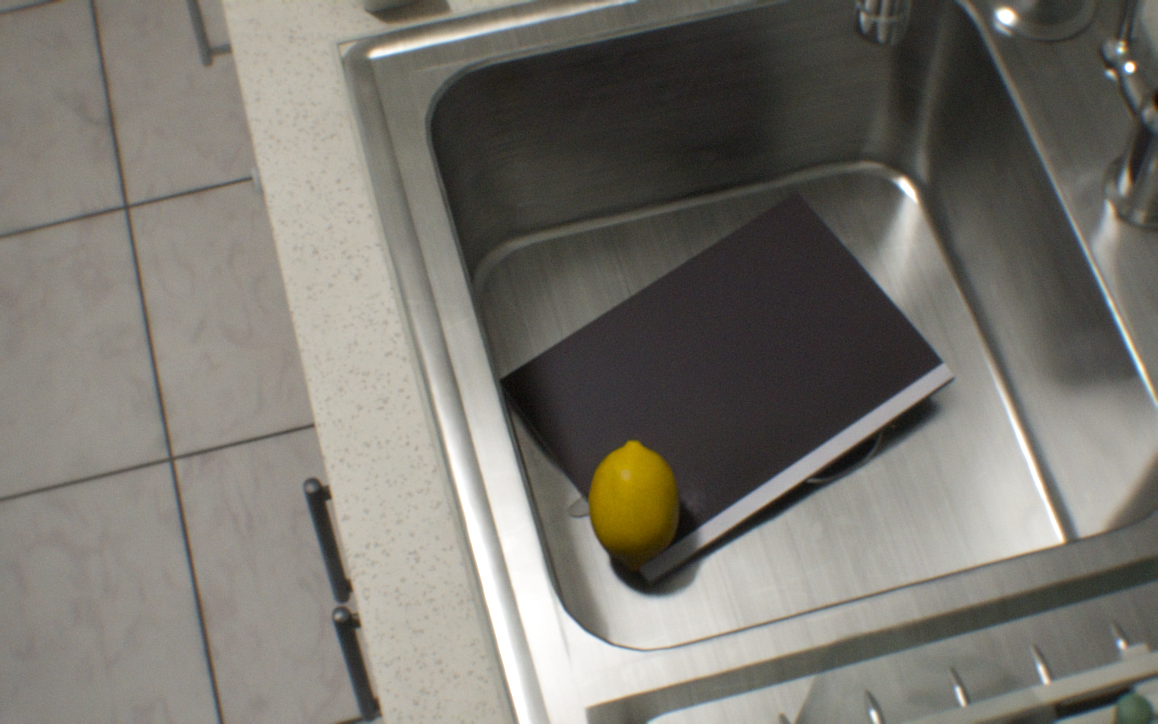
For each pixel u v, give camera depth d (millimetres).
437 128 1196
